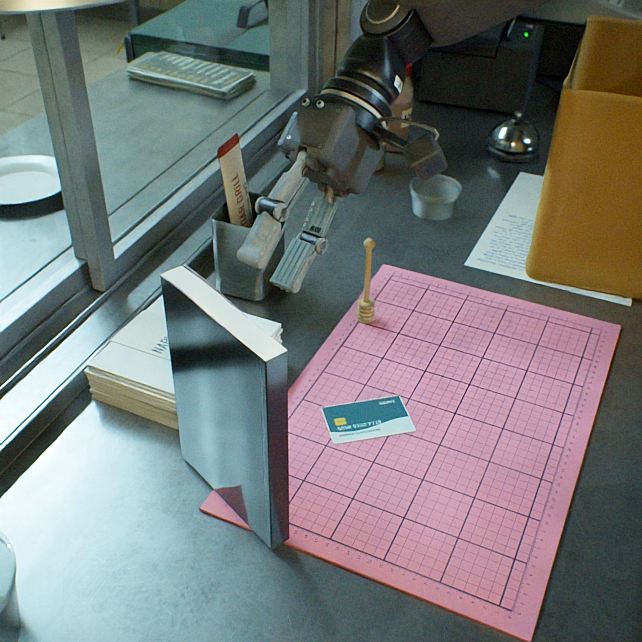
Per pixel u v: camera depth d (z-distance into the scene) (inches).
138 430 32.24
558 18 61.26
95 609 25.91
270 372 23.02
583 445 31.82
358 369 35.21
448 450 31.46
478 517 28.90
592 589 26.81
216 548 27.81
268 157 49.79
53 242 41.56
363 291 39.92
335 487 29.88
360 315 37.73
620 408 33.73
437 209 46.83
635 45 43.66
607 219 38.09
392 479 30.23
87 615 25.74
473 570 27.13
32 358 33.88
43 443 31.60
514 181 49.74
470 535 28.27
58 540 27.99
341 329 37.45
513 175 50.38
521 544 28.01
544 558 27.57
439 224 45.48
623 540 28.40
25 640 25.05
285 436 24.98
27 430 31.19
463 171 50.71
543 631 25.56
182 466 30.76
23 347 34.81
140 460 30.97
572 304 39.56
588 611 26.16
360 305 37.31
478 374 35.08
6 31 178.10
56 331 35.73
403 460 31.01
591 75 45.34
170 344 27.57
